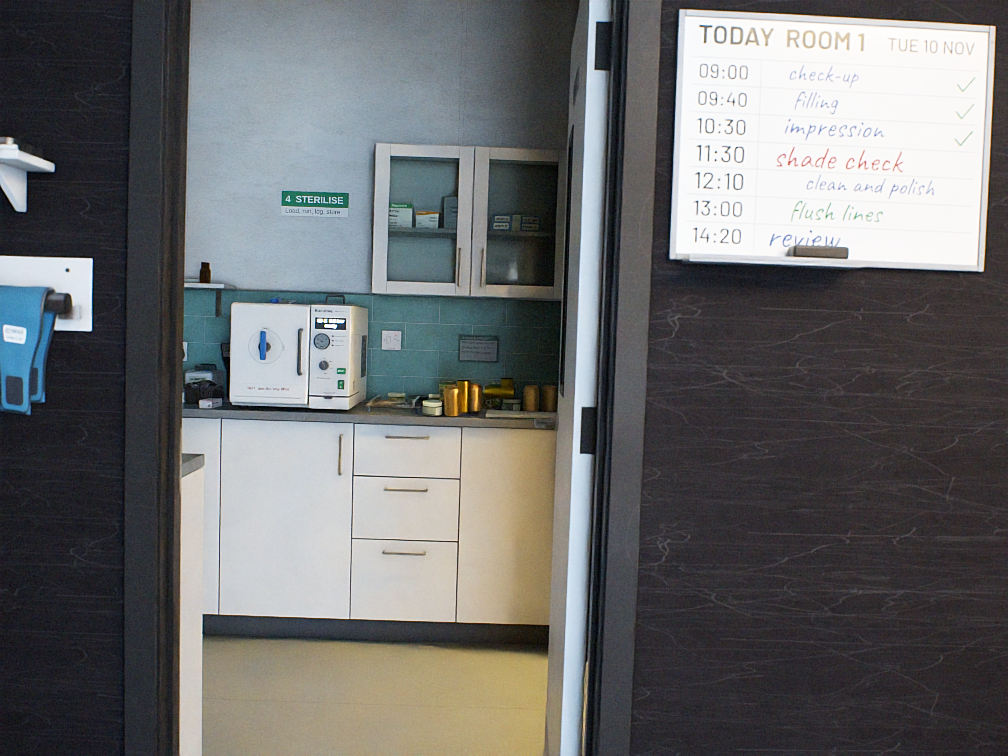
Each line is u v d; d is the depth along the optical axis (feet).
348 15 14.104
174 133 6.028
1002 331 6.047
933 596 6.142
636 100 5.885
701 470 6.069
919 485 6.097
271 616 12.863
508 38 14.160
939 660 6.168
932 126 5.937
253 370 12.470
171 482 6.157
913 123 5.934
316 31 14.110
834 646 6.151
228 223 14.256
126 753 6.077
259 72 14.133
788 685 6.161
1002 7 5.927
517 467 12.564
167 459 6.125
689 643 6.134
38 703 6.093
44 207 5.909
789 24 5.887
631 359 5.978
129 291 5.906
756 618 6.131
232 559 12.578
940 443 6.083
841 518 6.102
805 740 6.185
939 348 6.047
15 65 5.855
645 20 5.857
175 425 6.140
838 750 6.192
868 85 5.916
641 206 5.924
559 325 14.398
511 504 12.592
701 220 5.950
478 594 12.656
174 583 6.212
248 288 14.317
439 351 14.394
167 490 6.143
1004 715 6.197
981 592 6.145
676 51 5.913
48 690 6.089
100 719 6.105
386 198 13.239
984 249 5.973
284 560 12.589
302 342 12.458
